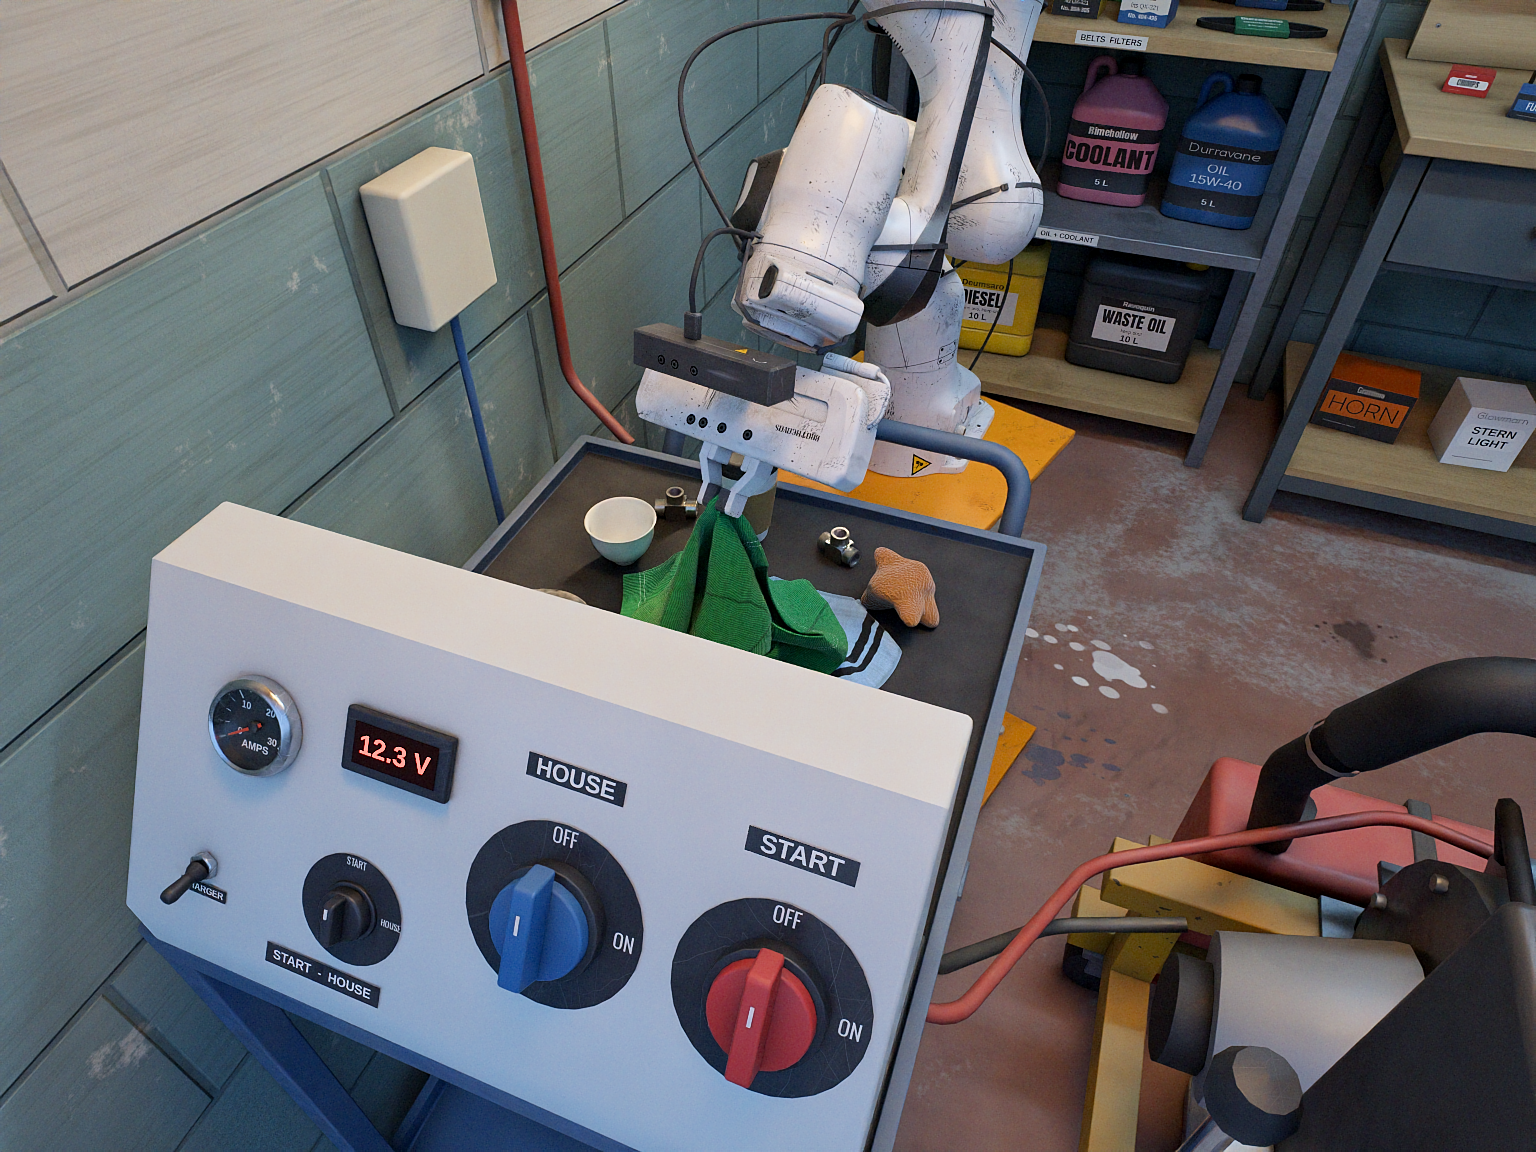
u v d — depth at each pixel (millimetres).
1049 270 2591
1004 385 2371
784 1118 522
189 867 608
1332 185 2179
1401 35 2016
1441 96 1739
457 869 562
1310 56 1737
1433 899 841
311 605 569
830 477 683
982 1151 1260
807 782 491
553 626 558
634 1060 545
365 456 856
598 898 533
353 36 729
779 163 737
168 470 671
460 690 545
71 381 592
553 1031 558
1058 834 1600
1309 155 1834
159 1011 791
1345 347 2449
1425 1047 334
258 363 721
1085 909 1302
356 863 582
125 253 604
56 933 681
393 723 553
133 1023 768
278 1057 823
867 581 960
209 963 664
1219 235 2062
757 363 641
